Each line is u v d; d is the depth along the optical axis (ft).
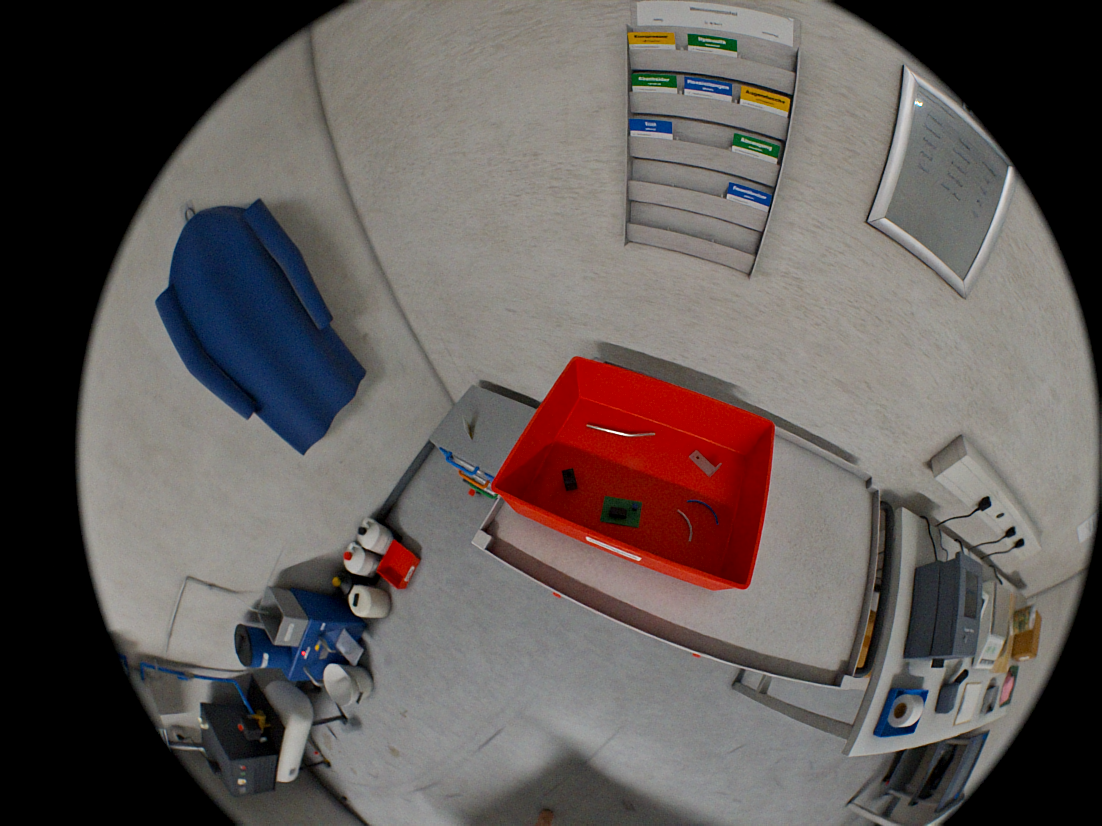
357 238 2.268
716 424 1.786
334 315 2.548
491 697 3.264
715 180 1.041
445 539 4.519
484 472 3.315
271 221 0.987
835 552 1.497
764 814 1.651
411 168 1.467
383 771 2.187
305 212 1.432
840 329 1.334
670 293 1.837
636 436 1.960
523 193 1.549
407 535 4.542
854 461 2.039
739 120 0.652
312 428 2.499
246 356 1.410
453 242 2.158
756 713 2.889
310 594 3.002
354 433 3.571
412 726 2.843
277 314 1.587
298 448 2.449
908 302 0.873
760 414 2.309
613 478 1.838
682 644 1.343
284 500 2.598
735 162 0.867
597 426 1.997
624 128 0.954
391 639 3.610
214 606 1.289
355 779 1.873
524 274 2.235
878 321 1.109
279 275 1.432
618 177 1.256
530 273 2.202
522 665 3.546
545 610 3.969
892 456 1.708
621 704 3.219
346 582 3.564
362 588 3.475
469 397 3.766
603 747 2.856
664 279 1.765
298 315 1.839
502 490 1.519
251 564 2.060
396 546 4.359
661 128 0.843
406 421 4.536
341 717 2.589
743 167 0.872
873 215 0.661
